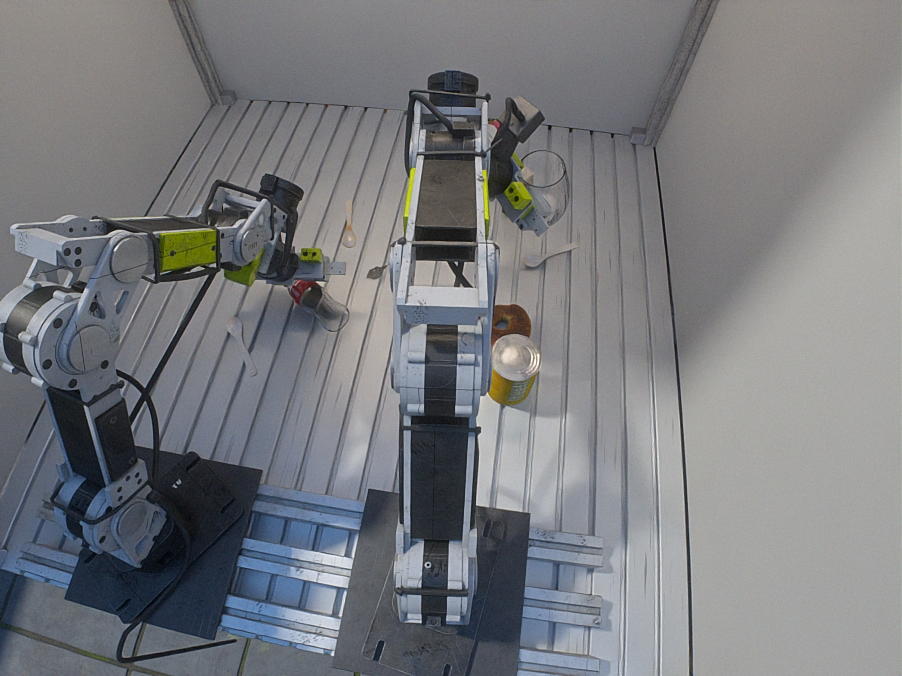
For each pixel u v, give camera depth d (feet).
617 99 3.322
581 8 2.819
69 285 1.409
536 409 2.541
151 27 2.905
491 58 3.209
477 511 2.150
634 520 2.271
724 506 1.967
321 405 2.589
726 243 2.263
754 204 2.035
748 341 1.969
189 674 3.880
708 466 2.160
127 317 2.803
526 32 3.011
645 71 3.103
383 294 2.876
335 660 1.866
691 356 2.507
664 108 3.238
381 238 3.077
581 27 2.923
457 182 1.446
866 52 1.372
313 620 1.953
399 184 3.303
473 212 1.338
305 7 3.054
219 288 2.900
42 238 1.150
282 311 2.821
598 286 2.907
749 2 2.183
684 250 2.770
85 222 1.374
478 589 1.968
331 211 3.188
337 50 3.309
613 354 2.691
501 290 2.891
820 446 1.447
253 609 1.968
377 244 3.054
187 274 1.592
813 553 1.393
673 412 2.529
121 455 1.542
